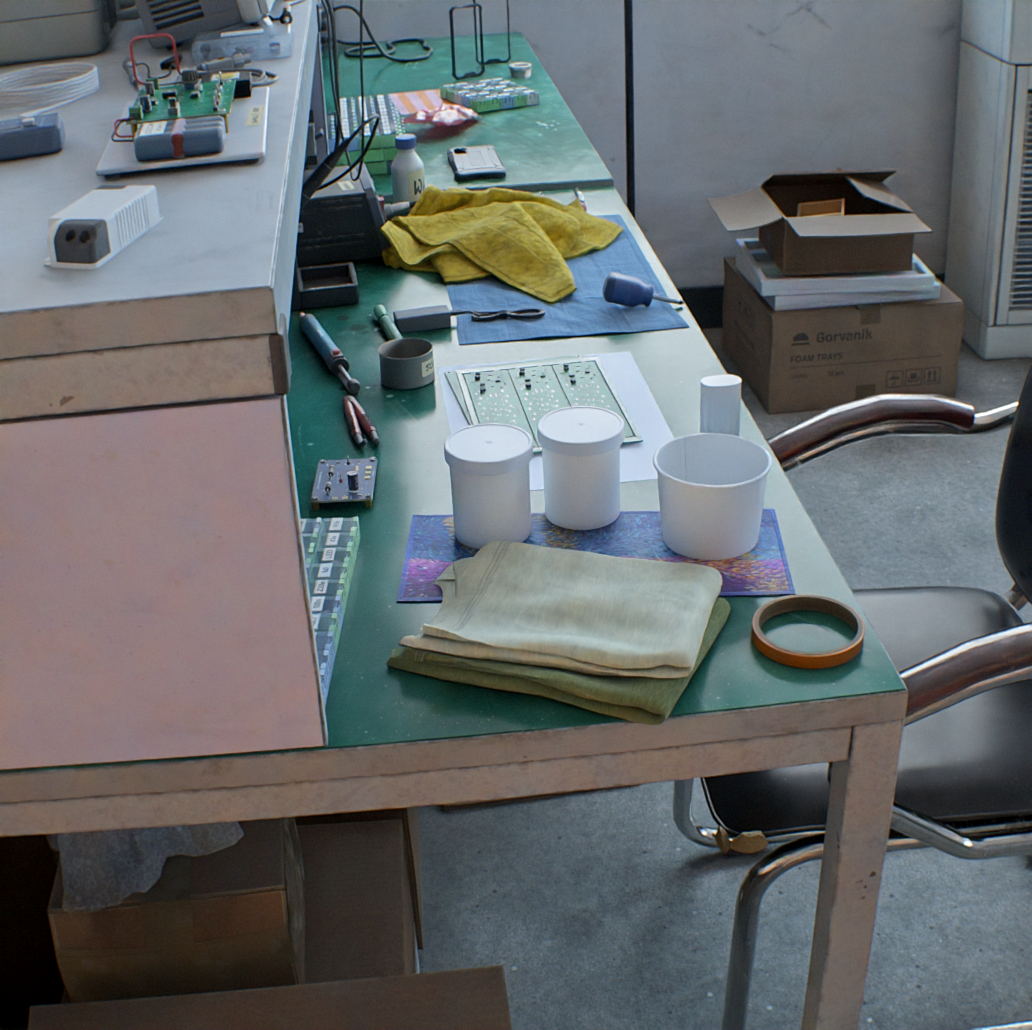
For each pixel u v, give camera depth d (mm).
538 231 1837
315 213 1842
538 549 1200
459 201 1962
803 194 3388
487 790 1042
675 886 2003
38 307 840
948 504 2920
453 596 1167
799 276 3272
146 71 1447
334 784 1025
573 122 2472
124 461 894
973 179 3481
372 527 1281
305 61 1486
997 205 3359
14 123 1173
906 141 3599
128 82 1404
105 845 1469
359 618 1154
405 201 2072
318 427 1464
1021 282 3476
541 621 1100
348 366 1573
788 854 1513
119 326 849
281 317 889
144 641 956
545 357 1596
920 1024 1752
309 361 1614
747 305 3386
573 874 2034
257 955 1406
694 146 3553
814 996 1209
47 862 1662
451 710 1044
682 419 1448
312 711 996
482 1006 1328
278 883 1393
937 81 3531
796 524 1258
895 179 3645
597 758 1039
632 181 3252
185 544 925
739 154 3574
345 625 1146
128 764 1000
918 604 1811
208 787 1014
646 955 1889
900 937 1888
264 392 881
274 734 1002
